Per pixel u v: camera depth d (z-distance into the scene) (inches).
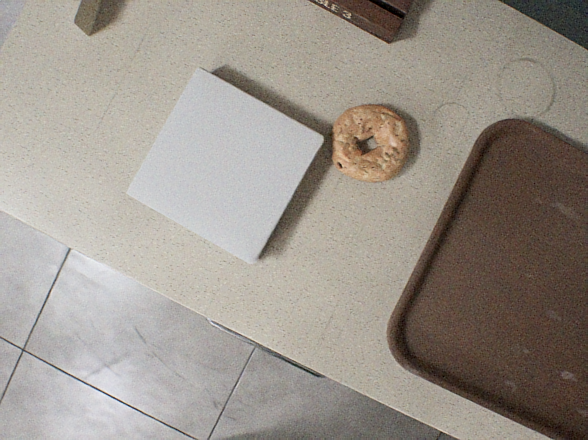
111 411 65.44
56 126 28.74
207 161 27.17
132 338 65.41
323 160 28.85
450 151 28.90
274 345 28.88
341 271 28.88
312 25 28.81
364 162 27.83
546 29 28.90
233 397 65.53
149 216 28.80
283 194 27.20
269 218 27.20
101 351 65.39
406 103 28.87
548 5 26.82
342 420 65.63
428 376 27.86
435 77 28.87
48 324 65.33
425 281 28.54
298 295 28.87
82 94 28.75
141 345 65.42
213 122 27.17
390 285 28.91
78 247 28.78
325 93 28.84
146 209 28.80
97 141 28.76
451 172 28.90
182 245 28.82
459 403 28.96
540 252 28.60
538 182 28.58
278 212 27.20
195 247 28.83
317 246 28.87
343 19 28.82
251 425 65.56
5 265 65.26
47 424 65.39
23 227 65.25
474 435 28.98
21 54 28.71
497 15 28.88
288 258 28.86
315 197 28.86
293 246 28.86
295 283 28.87
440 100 28.88
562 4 26.09
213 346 65.48
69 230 28.77
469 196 28.55
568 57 28.92
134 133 28.77
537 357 28.62
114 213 28.79
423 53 28.86
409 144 28.16
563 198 28.59
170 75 28.77
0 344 65.30
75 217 28.77
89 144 28.76
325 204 28.86
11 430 65.37
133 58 28.76
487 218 28.57
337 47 28.83
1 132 28.72
